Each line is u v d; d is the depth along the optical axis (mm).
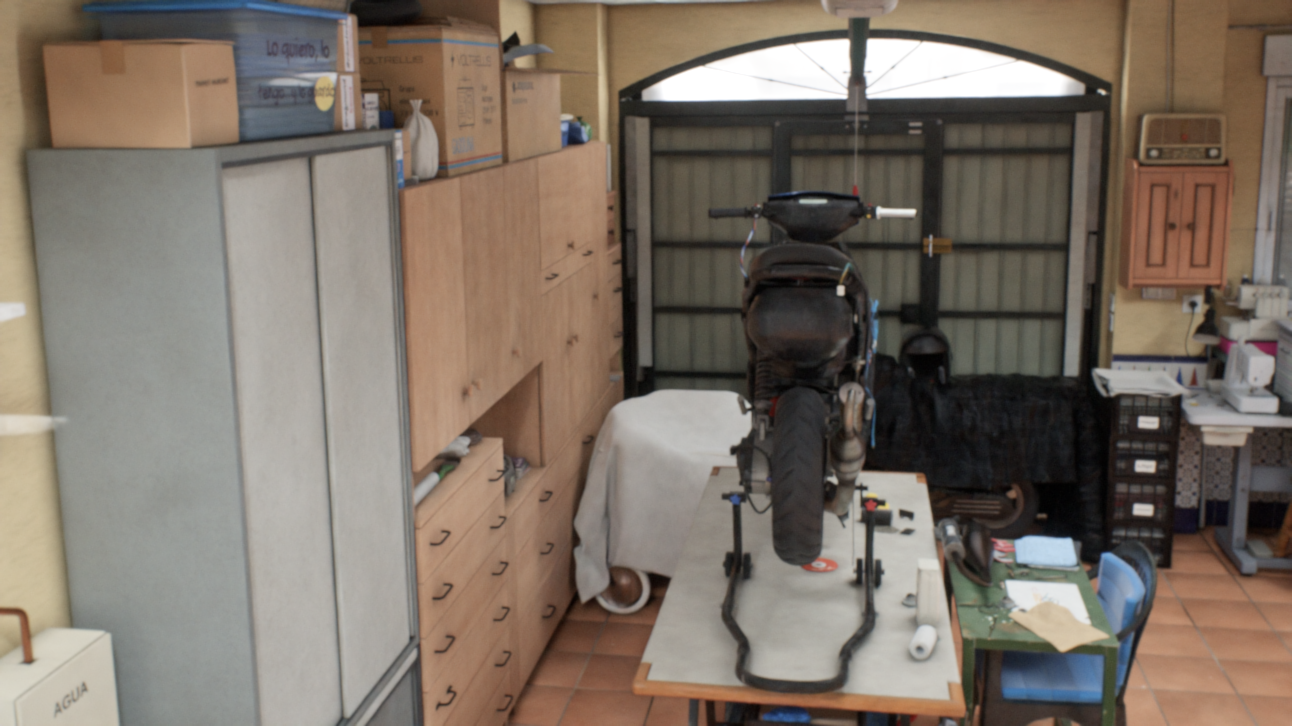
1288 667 4928
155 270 2441
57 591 2602
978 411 5976
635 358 6907
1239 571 5886
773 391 3940
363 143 3100
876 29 6342
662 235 6786
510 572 4481
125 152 2408
